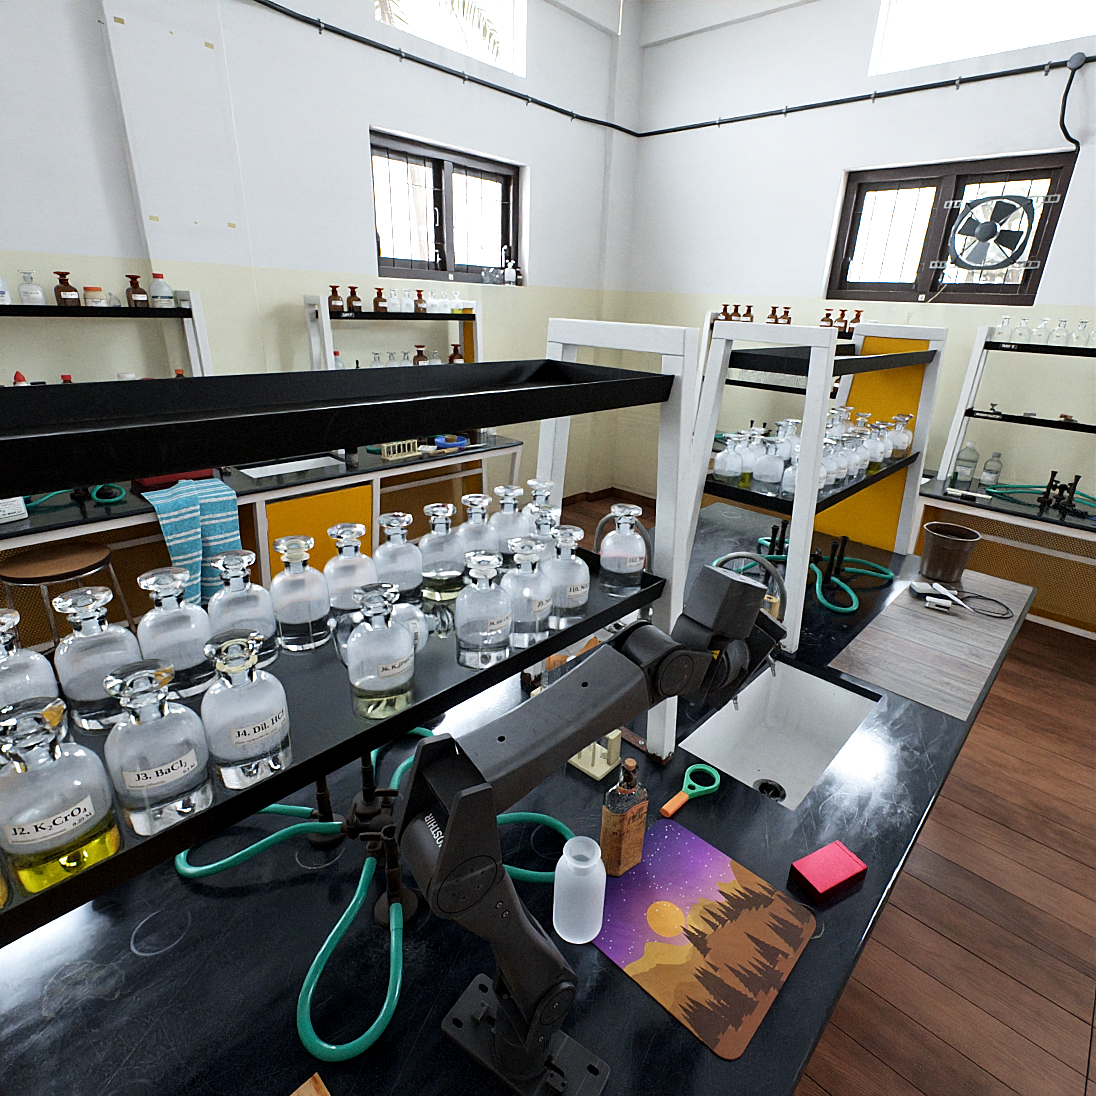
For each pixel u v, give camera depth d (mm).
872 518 2269
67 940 802
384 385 862
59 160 2347
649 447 5079
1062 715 2709
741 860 961
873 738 1251
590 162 4295
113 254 2541
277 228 2963
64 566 2181
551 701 552
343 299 3293
